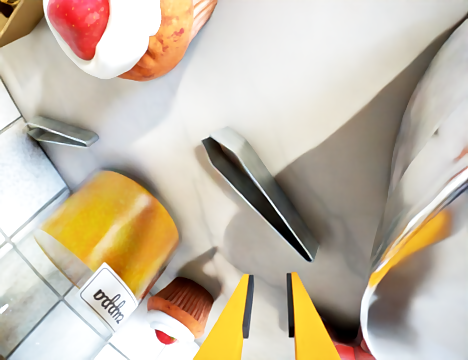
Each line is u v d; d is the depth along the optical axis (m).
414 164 0.080
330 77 0.149
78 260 0.223
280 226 0.209
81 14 0.105
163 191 0.275
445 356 0.078
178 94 0.205
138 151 0.262
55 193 0.368
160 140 0.239
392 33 0.122
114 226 0.241
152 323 0.317
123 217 0.248
